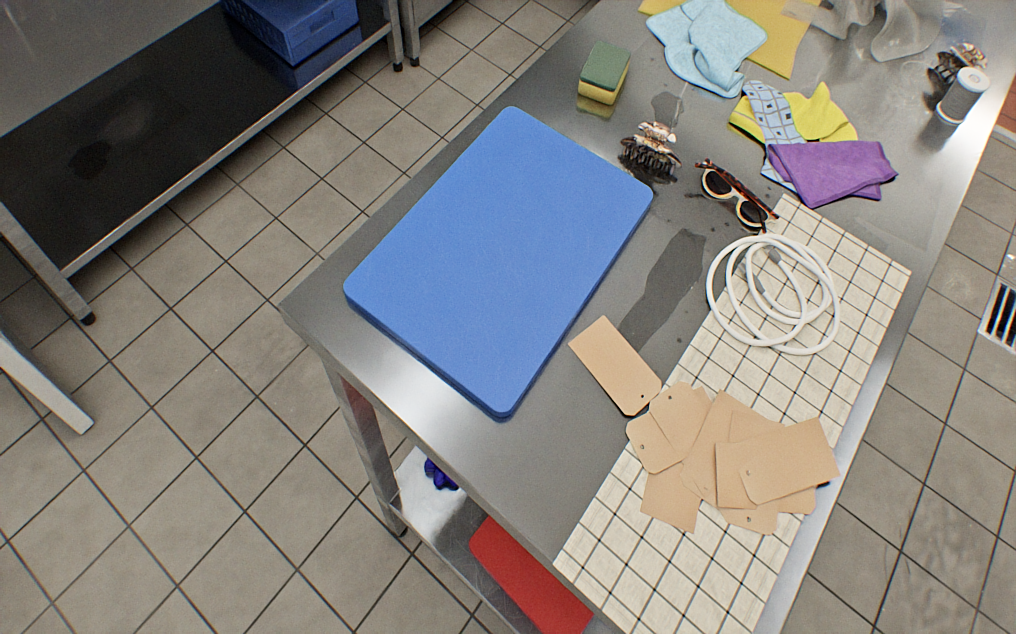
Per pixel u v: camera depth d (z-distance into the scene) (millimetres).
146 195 1808
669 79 1090
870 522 1654
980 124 1074
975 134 1061
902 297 886
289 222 2041
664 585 679
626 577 681
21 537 1530
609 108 1046
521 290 841
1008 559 1625
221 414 1709
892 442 1769
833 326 849
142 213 1788
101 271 1913
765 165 996
